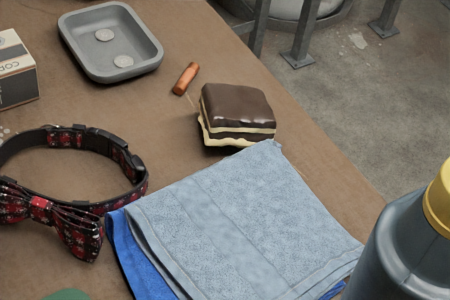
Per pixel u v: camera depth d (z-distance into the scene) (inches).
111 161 28.13
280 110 31.38
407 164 77.56
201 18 35.41
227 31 34.92
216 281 23.31
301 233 25.08
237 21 92.10
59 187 26.91
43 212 24.07
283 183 26.74
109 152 27.87
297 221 25.45
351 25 94.52
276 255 24.31
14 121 29.01
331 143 30.31
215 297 22.87
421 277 15.25
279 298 23.14
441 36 95.27
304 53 86.92
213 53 33.59
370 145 78.95
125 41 33.26
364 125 81.12
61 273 24.31
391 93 85.67
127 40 33.33
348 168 29.40
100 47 32.74
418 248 15.08
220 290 23.08
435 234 14.60
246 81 32.47
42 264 24.47
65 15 32.74
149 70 31.41
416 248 15.13
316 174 28.95
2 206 24.11
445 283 15.11
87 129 27.61
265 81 32.63
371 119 81.97
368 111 82.88
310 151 29.83
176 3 36.04
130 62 32.10
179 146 29.13
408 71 89.07
